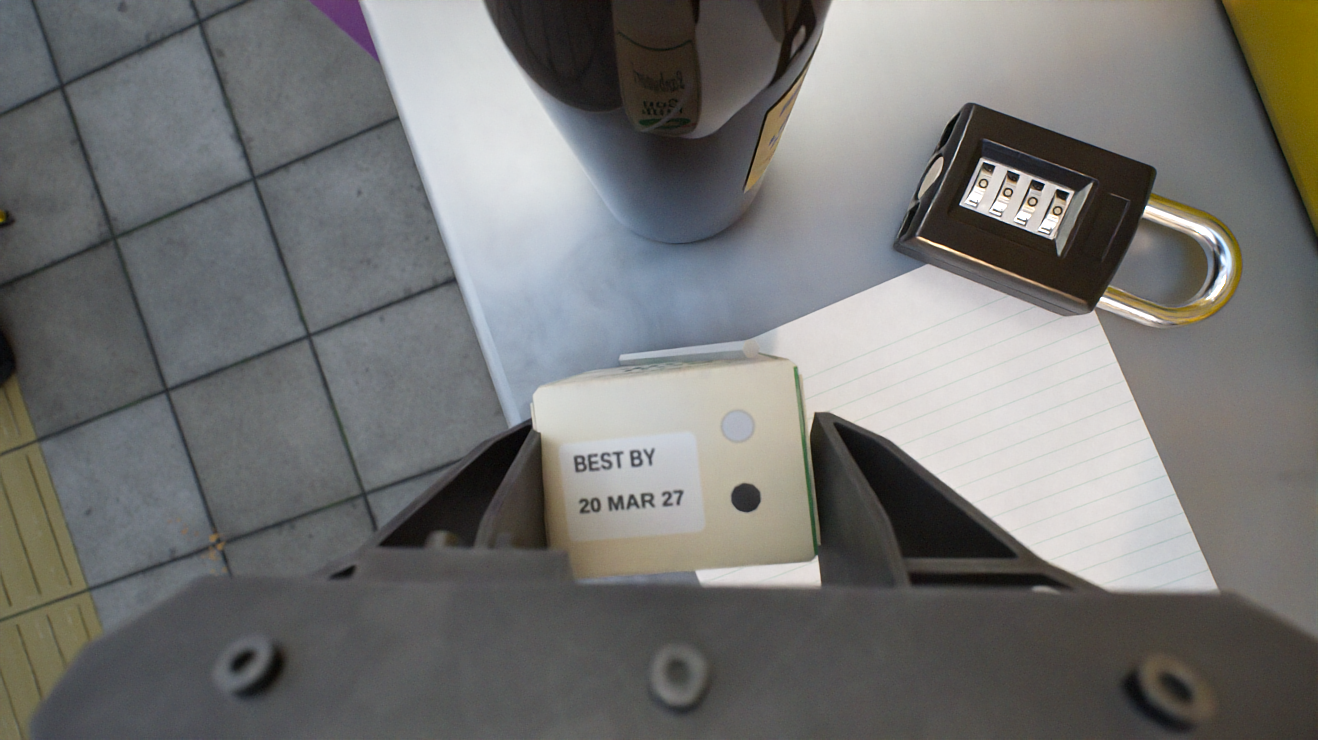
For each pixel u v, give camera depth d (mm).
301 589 57
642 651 51
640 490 114
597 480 115
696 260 219
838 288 214
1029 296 198
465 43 227
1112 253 184
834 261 213
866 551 87
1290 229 197
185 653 53
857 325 213
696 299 219
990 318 208
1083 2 202
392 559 63
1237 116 198
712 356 138
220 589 58
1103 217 185
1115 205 184
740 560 113
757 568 219
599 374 139
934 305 210
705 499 113
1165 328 191
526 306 227
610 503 115
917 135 209
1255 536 201
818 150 213
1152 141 201
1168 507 203
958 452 210
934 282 209
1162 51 200
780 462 111
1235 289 186
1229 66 198
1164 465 203
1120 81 201
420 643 52
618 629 52
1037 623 50
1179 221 188
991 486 209
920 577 88
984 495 209
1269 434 199
